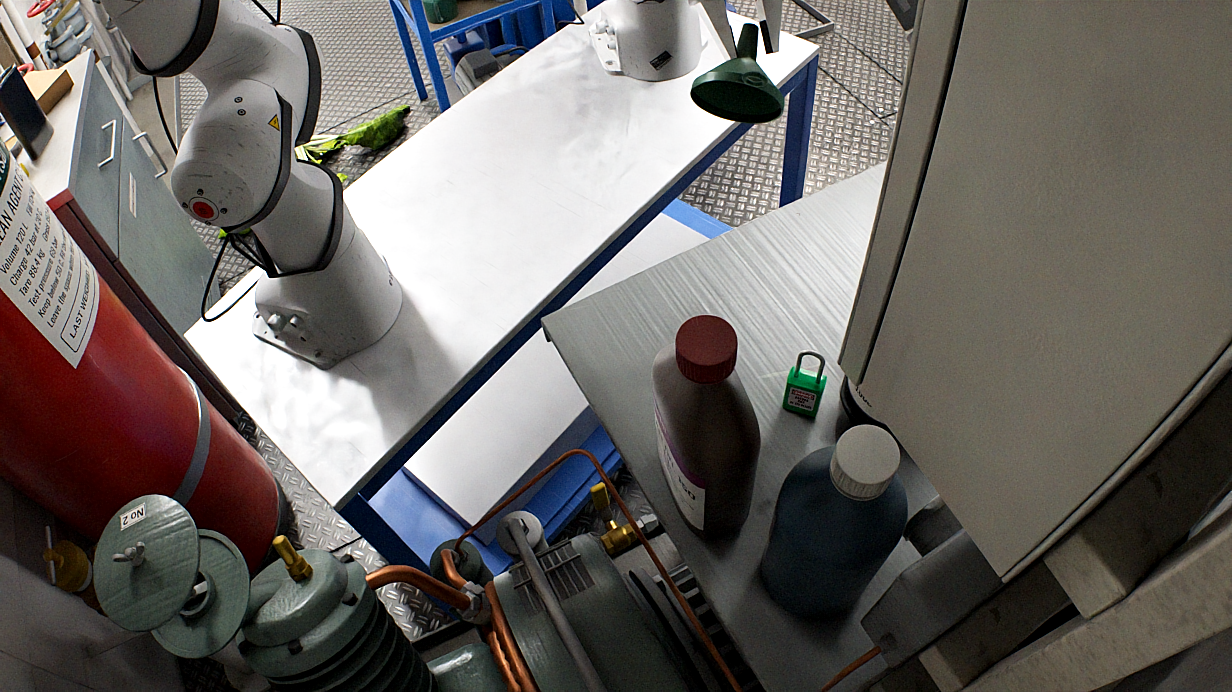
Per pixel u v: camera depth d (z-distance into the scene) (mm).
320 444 866
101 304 1028
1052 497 270
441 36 1886
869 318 353
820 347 750
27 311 835
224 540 605
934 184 264
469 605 766
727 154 2206
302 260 808
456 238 1029
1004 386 275
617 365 756
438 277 993
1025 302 244
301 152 2237
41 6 1651
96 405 1004
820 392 670
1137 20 147
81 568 924
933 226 276
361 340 929
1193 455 282
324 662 642
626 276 1567
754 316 776
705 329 498
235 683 1424
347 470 845
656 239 1616
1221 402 294
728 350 488
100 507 1090
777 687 574
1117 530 269
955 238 266
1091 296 211
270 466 1743
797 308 777
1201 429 288
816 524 478
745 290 795
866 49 2479
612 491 793
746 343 759
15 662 871
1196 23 130
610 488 796
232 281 2096
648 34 1128
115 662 1198
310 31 2869
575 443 1450
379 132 2293
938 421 333
